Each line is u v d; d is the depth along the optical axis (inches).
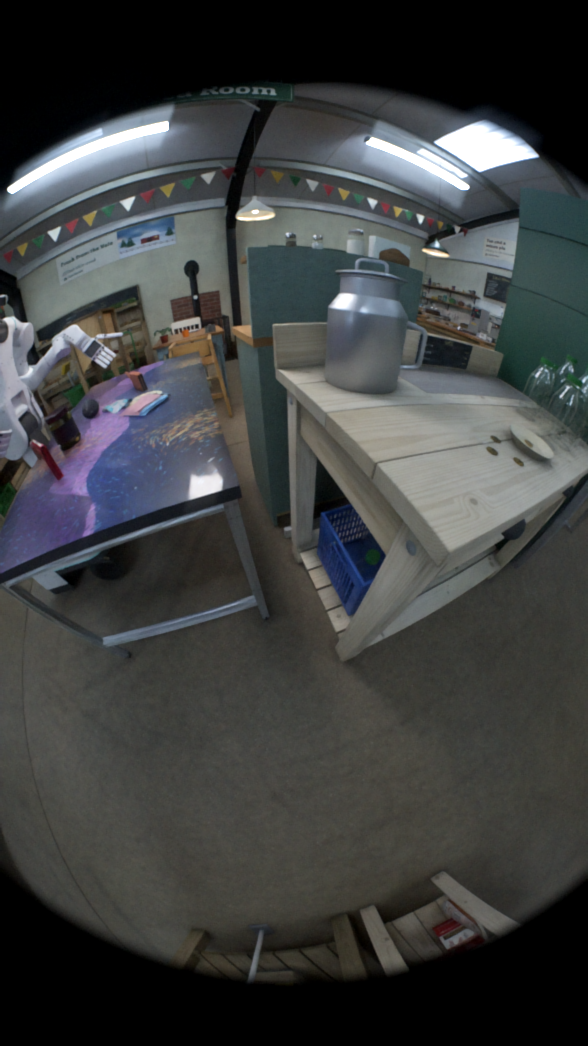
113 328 64.66
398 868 12.99
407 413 16.77
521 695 29.13
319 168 38.70
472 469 12.82
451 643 37.48
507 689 30.52
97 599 41.88
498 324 96.06
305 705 32.75
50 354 22.91
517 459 13.98
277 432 36.88
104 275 74.29
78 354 55.41
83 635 25.26
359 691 33.84
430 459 13.15
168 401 29.02
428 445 14.09
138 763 24.31
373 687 34.10
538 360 22.97
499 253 65.27
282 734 29.92
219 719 30.91
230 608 33.85
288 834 19.28
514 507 10.98
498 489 11.83
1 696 22.96
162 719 29.84
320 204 76.05
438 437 14.83
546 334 18.98
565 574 43.76
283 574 46.73
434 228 87.22
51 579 36.15
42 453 17.55
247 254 16.33
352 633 27.57
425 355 25.73
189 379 34.45
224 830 19.04
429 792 21.99
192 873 12.01
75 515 16.44
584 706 22.65
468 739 26.55
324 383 19.95
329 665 36.60
